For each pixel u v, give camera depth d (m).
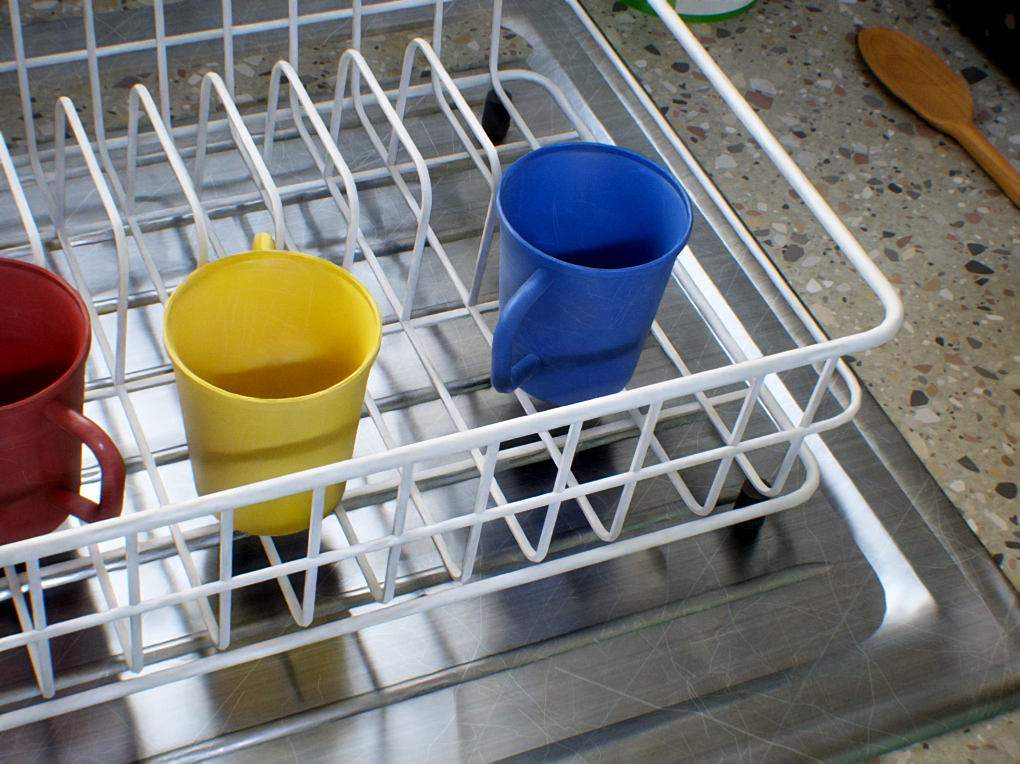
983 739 0.656
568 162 0.701
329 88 0.881
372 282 0.793
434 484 0.715
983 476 0.746
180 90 0.865
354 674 0.651
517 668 0.661
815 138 0.892
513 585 0.657
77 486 0.649
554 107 0.893
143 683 0.609
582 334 0.680
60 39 0.878
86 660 0.643
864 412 0.759
